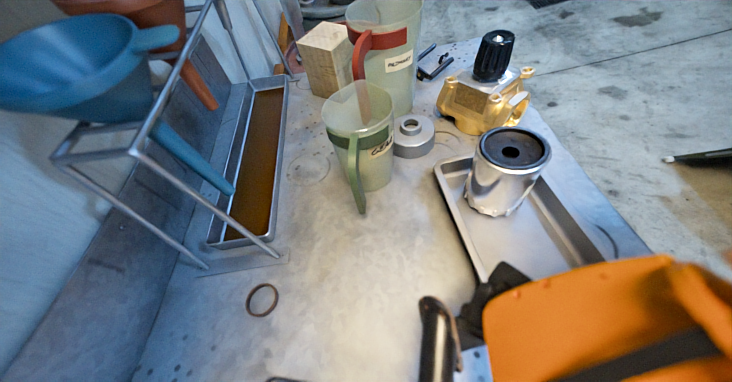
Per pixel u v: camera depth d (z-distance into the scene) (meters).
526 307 0.160
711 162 1.395
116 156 0.210
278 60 1.123
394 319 0.319
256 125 0.558
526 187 0.320
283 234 0.406
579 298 0.139
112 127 0.229
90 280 0.295
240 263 0.384
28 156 0.274
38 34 0.232
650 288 0.120
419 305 0.220
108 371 0.303
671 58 1.828
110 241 0.319
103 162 0.334
